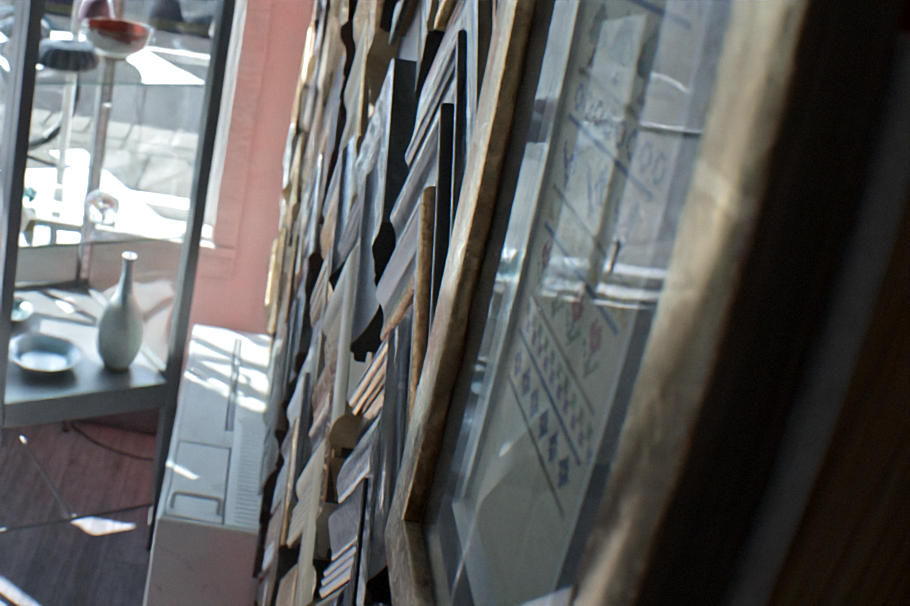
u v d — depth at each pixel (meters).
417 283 0.622
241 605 1.769
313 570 0.925
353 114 1.213
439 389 0.346
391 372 0.659
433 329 0.364
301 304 1.543
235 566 1.753
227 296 2.829
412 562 0.334
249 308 2.830
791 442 0.159
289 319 1.657
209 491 1.841
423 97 0.743
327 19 1.933
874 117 0.143
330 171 1.441
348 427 0.870
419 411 0.363
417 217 0.667
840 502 0.176
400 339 0.667
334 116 1.474
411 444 0.366
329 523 0.826
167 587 1.774
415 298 0.618
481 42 0.588
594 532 0.185
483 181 0.330
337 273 1.116
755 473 0.156
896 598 0.180
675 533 0.159
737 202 0.153
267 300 2.347
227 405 2.144
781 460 0.161
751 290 0.150
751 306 0.150
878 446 0.174
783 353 0.151
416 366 0.592
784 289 0.149
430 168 0.683
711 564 0.160
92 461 2.762
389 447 0.631
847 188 0.145
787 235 0.148
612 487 0.181
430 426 0.349
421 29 0.826
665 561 0.160
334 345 1.045
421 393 0.365
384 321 0.785
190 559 1.758
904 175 0.148
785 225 0.147
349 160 1.183
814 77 0.143
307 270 1.489
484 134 0.334
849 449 0.174
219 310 2.839
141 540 2.465
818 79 0.143
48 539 2.419
